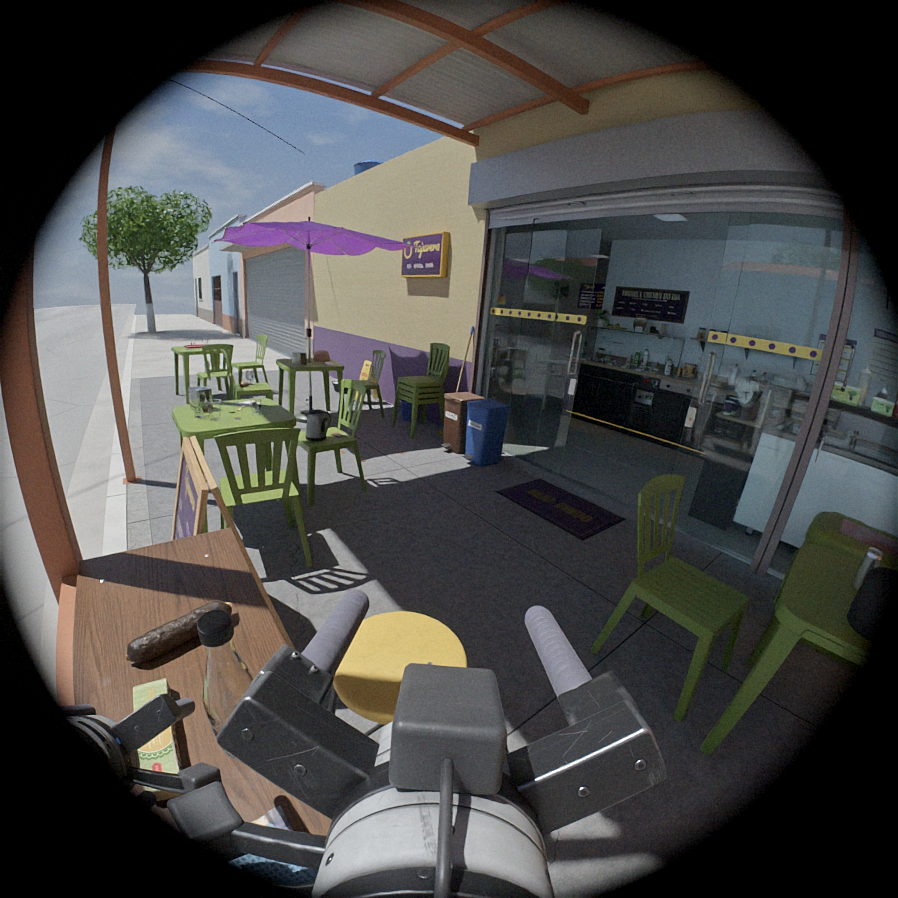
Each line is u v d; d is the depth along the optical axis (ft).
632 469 14.090
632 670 5.790
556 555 8.630
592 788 0.374
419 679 0.412
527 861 0.288
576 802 0.374
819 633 3.418
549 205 11.167
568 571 8.114
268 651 1.988
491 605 6.994
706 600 5.219
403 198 16.847
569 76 9.081
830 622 3.510
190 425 7.565
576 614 6.925
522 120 11.461
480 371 14.946
